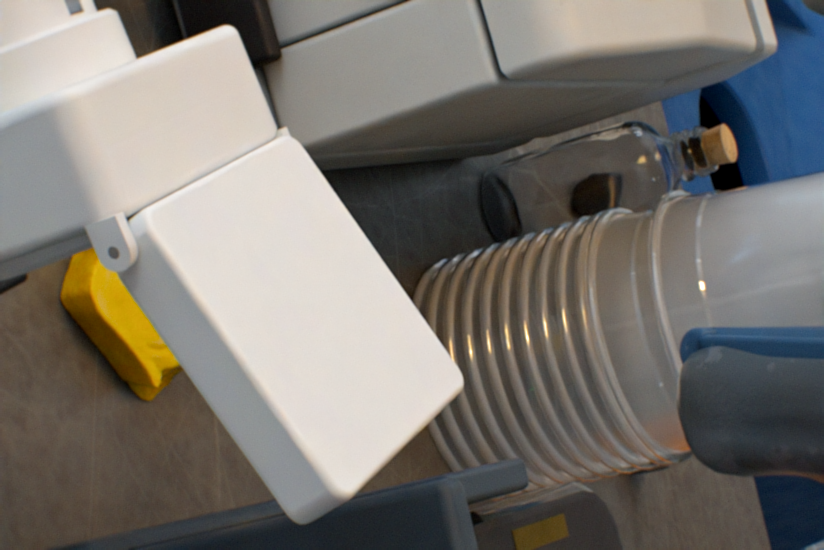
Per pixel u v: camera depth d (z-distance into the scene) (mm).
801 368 151
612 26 519
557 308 617
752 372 155
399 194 670
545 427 725
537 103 586
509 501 475
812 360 150
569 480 655
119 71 322
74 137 309
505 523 439
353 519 401
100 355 498
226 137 345
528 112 605
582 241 627
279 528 410
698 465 855
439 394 353
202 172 336
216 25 546
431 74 524
